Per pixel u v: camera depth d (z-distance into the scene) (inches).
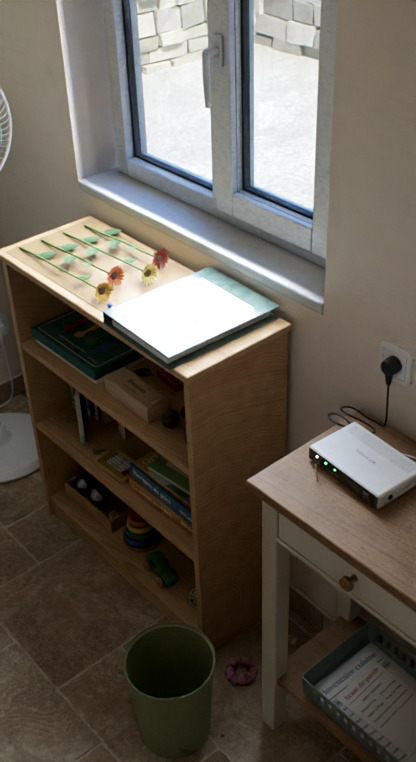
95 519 110.80
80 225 99.22
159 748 87.25
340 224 72.70
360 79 65.22
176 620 100.19
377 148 66.59
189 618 97.97
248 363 80.53
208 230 90.21
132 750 88.94
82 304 85.50
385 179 67.20
